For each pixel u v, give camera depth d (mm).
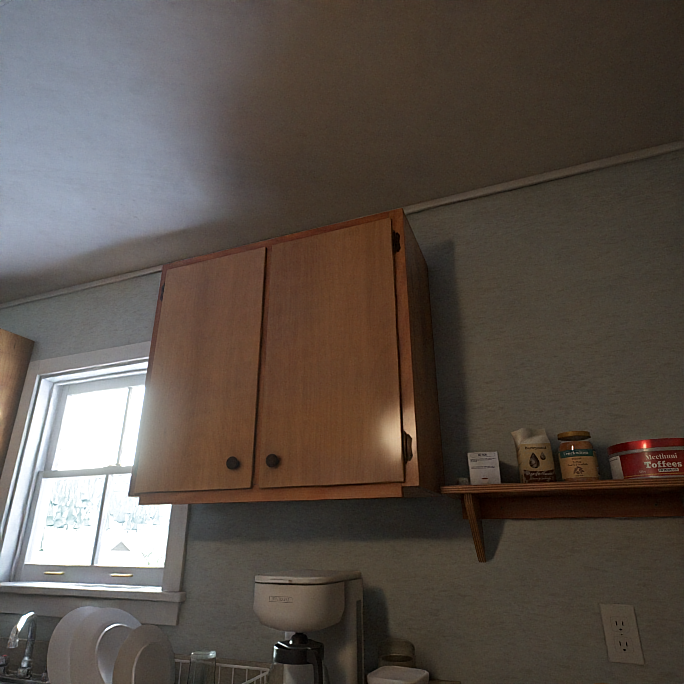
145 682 1051
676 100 1279
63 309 2203
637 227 1379
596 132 1380
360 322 1221
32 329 2236
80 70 1195
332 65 1183
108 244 1904
